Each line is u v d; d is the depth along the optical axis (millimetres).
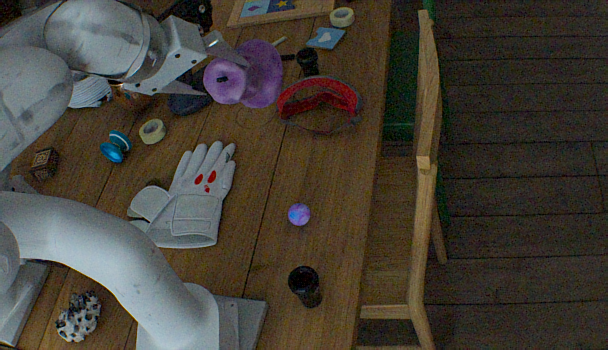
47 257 641
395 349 1306
